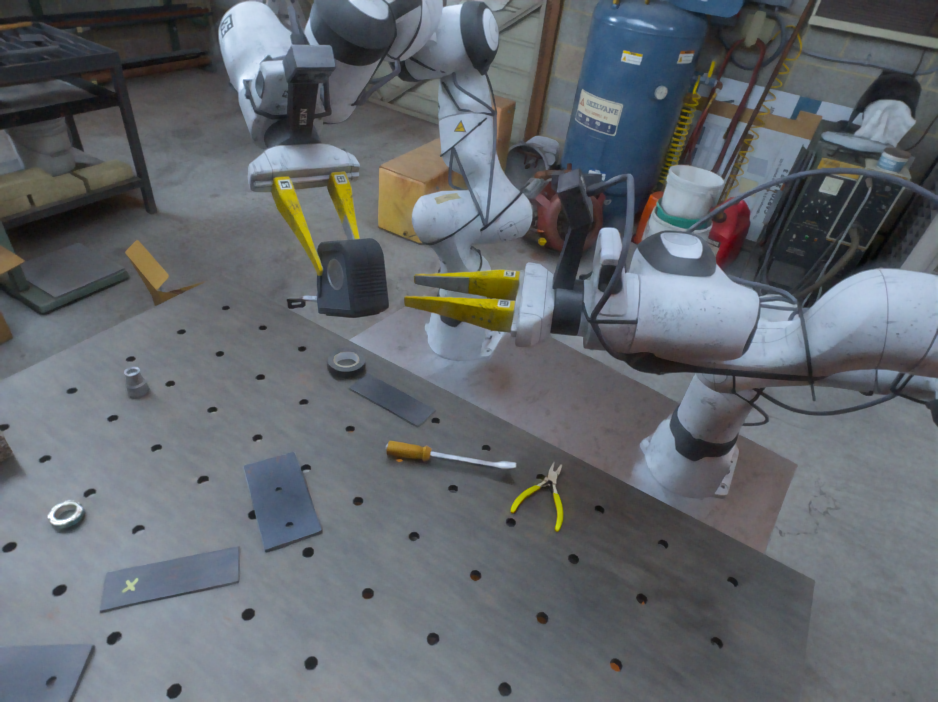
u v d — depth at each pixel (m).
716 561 0.858
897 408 2.636
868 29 3.059
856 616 1.818
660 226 3.074
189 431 0.928
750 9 3.350
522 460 0.962
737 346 0.607
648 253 0.670
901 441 2.468
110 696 0.639
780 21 3.246
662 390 2.540
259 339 1.118
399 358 1.358
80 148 3.253
